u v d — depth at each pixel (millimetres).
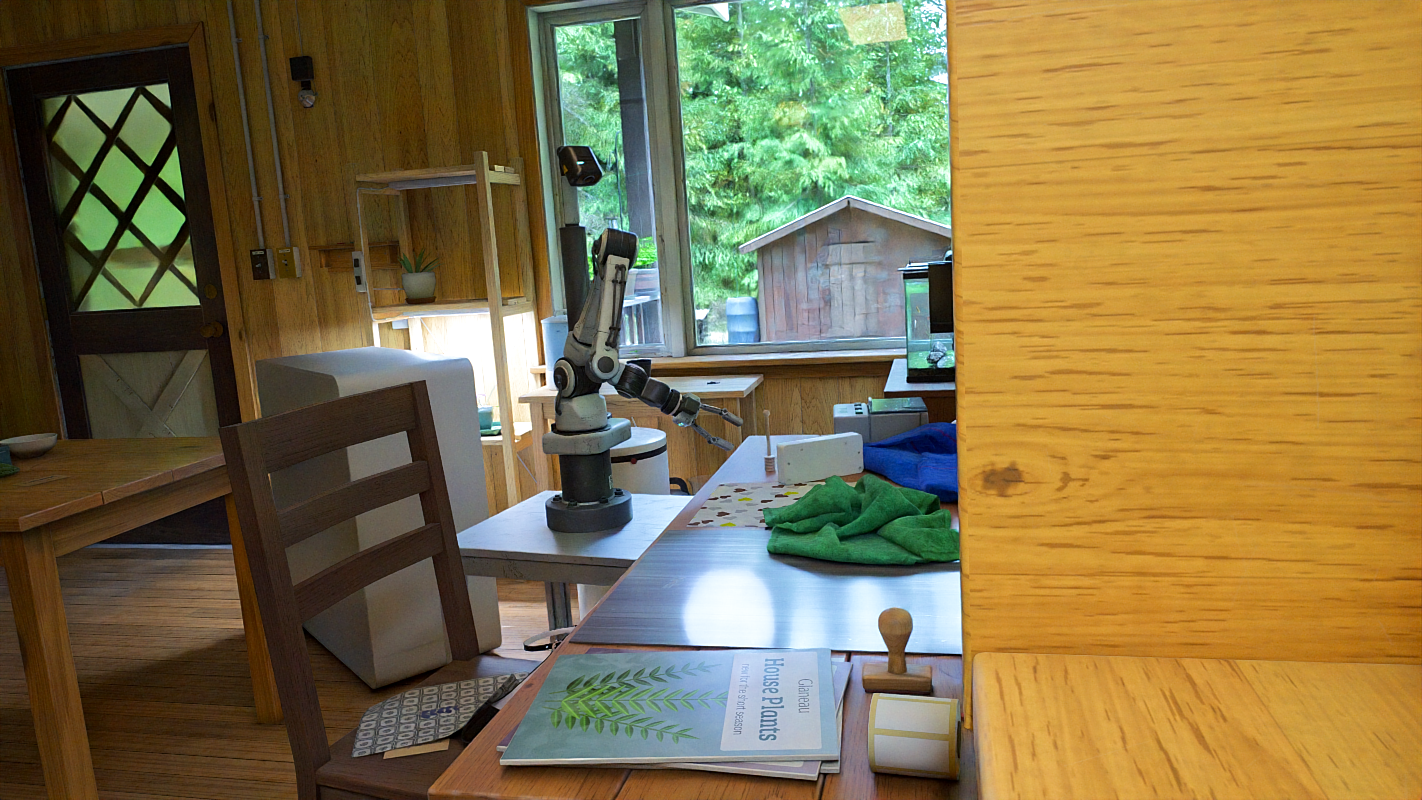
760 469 1763
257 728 2482
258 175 3821
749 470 1760
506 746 806
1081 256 217
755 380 3305
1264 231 208
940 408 2649
